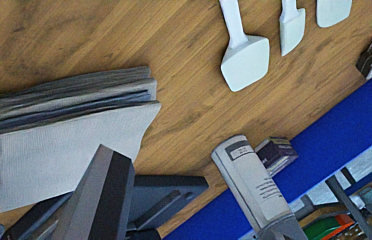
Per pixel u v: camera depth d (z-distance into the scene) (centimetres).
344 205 291.2
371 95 80.9
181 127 59.9
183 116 57.5
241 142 71.3
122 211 7.3
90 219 6.5
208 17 42.9
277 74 60.8
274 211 65.8
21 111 36.6
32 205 57.5
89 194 7.1
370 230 260.3
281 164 82.5
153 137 58.3
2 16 31.3
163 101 51.9
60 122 37.4
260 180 68.1
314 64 64.0
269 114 71.6
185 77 49.9
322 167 84.4
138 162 62.4
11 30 32.7
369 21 61.1
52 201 55.3
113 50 40.1
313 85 70.5
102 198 7.2
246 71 52.9
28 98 37.4
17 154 38.1
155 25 40.0
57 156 41.7
